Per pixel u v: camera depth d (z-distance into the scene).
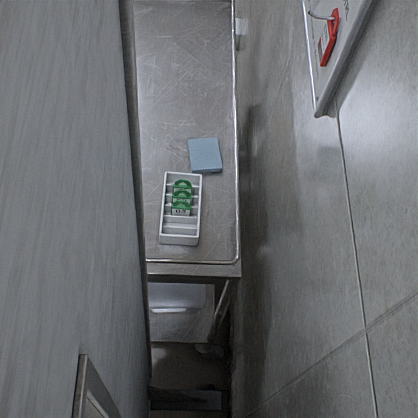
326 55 0.712
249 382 1.358
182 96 1.284
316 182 0.815
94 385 0.279
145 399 1.322
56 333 0.195
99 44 0.270
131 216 0.552
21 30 0.134
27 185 0.146
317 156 0.816
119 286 0.447
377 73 0.588
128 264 0.540
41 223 0.164
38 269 0.163
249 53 1.631
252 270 1.389
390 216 0.537
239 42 1.906
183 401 1.634
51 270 0.181
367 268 0.592
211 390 1.718
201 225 1.130
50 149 0.172
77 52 0.211
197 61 1.339
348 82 0.685
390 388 0.519
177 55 1.342
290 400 0.918
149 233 1.111
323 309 0.750
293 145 0.982
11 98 0.128
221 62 1.344
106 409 0.347
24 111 0.140
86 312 0.266
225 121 1.261
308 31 0.849
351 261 0.645
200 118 1.259
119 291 0.449
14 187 0.134
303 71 0.930
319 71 0.773
